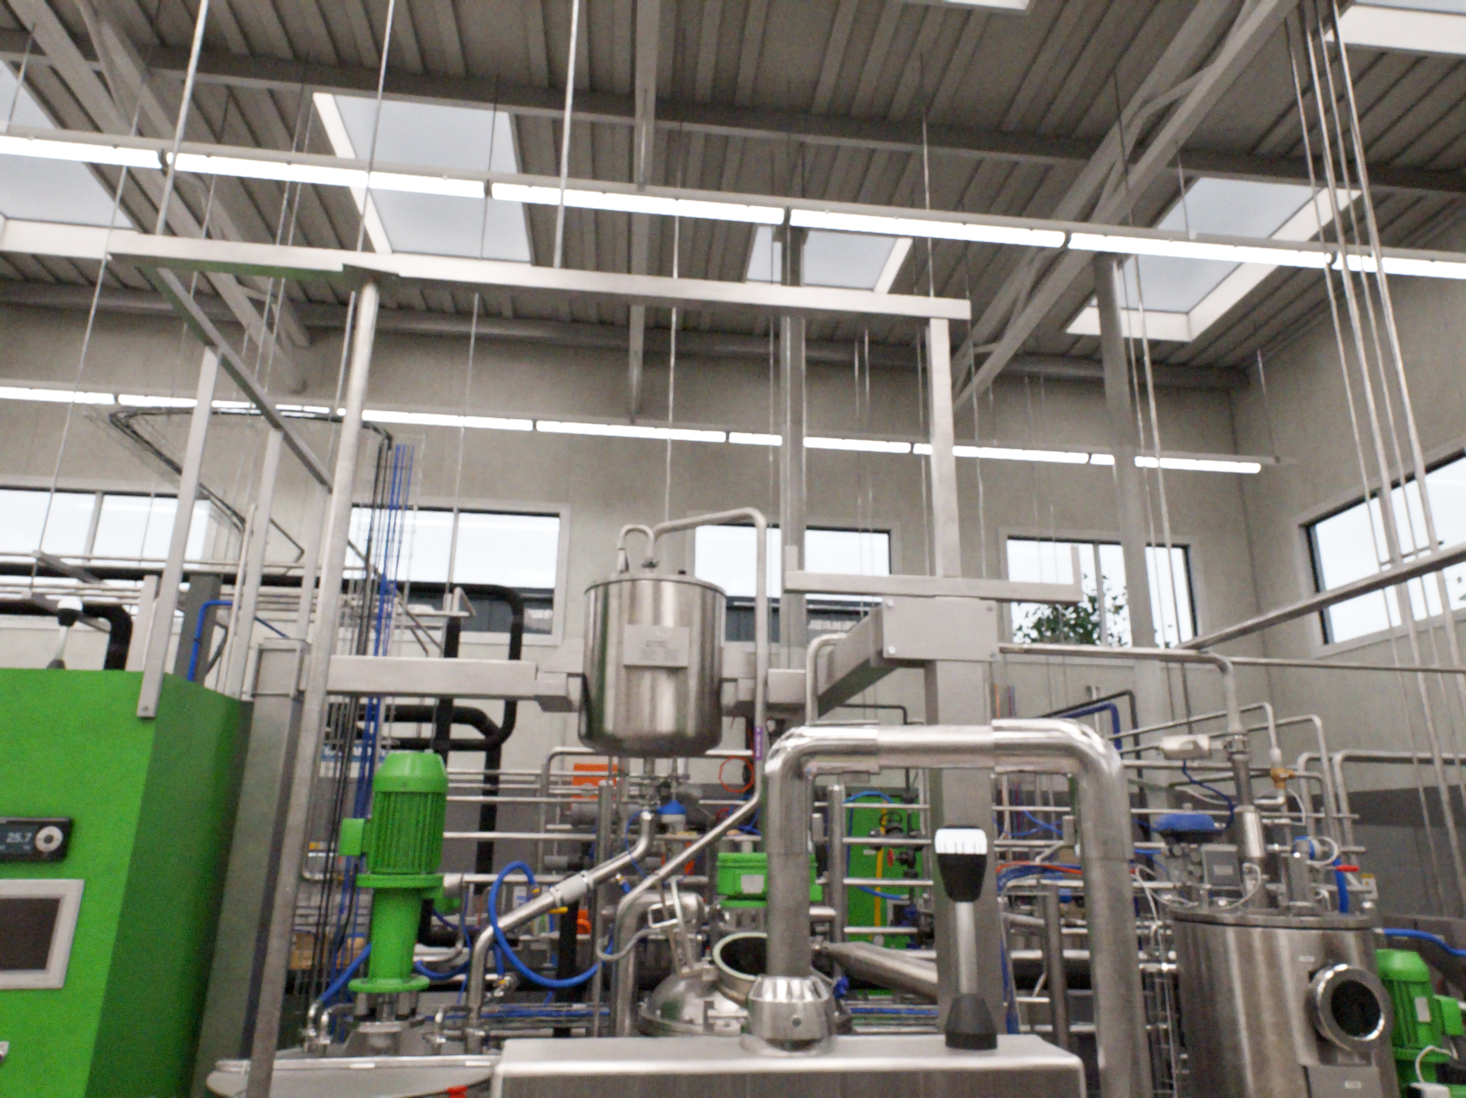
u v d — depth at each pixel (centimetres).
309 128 659.3
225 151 481.0
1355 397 825.0
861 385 951.7
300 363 888.7
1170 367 960.4
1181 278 869.9
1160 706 655.4
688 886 802.5
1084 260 670.4
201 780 297.9
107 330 875.6
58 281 848.2
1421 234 758.4
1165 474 964.5
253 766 319.3
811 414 936.4
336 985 316.3
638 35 489.8
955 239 773.9
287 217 752.8
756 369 942.8
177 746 280.8
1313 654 858.0
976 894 111.0
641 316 747.1
